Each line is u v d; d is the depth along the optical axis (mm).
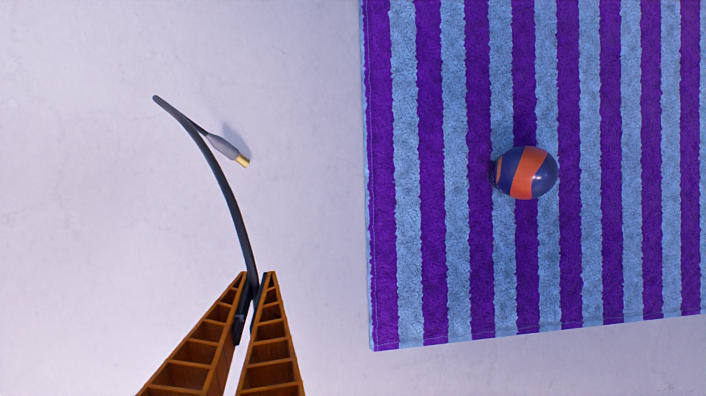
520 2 381
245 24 336
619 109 407
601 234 407
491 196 381
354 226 359
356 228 360
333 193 355
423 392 377
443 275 373
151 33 322
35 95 307
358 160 358
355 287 361
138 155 322
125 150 320
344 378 361
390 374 370
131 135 321
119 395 324
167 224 328
